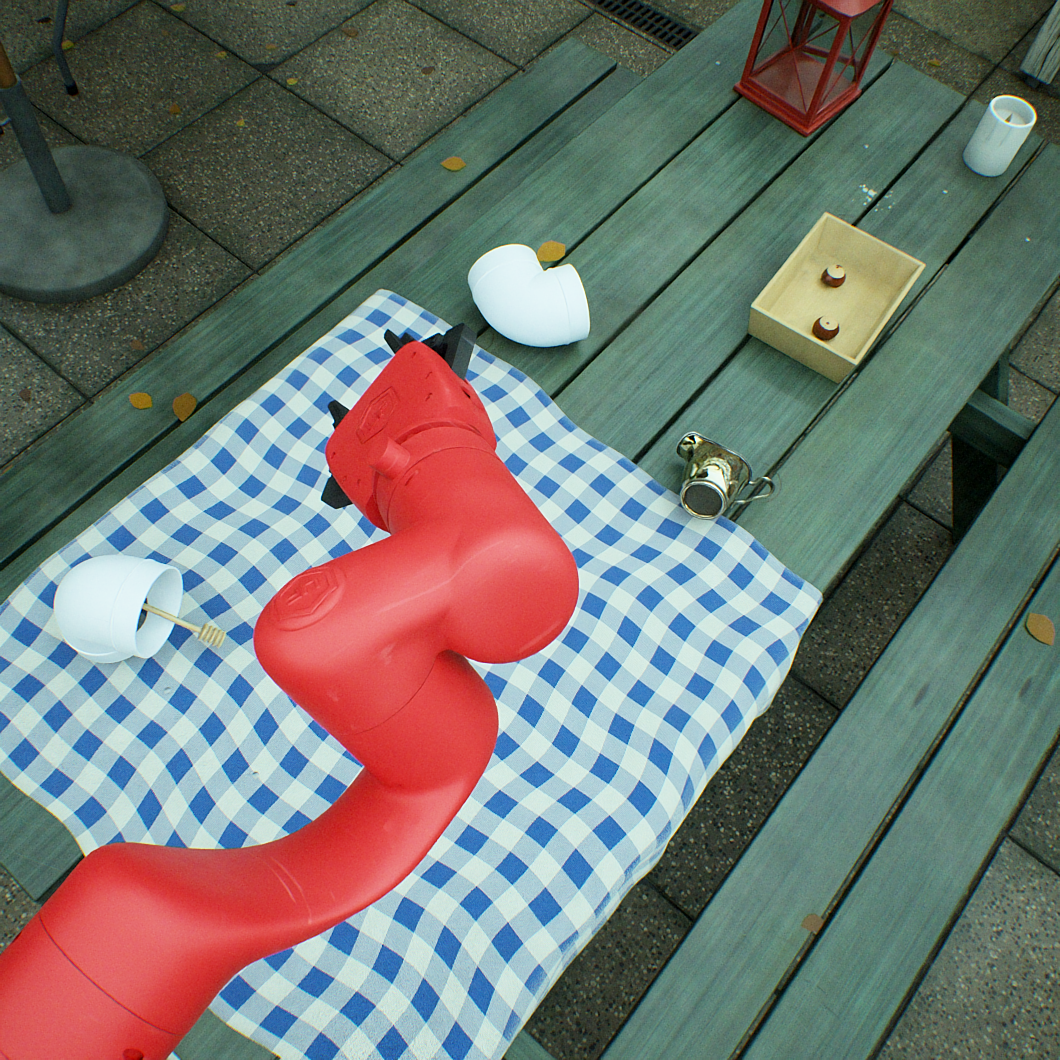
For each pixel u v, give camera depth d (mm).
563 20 2857
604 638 1156
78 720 1084
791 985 1264
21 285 2253
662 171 1526
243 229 2426
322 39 2774
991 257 1470
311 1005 961
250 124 2601
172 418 1631
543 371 1337
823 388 1342
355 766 1073
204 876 441
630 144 1551
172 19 2792
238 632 1140
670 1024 1237
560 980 1663
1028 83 2815
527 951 984
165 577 1082
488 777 1073
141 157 2536
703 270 1434
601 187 1504
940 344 1387
